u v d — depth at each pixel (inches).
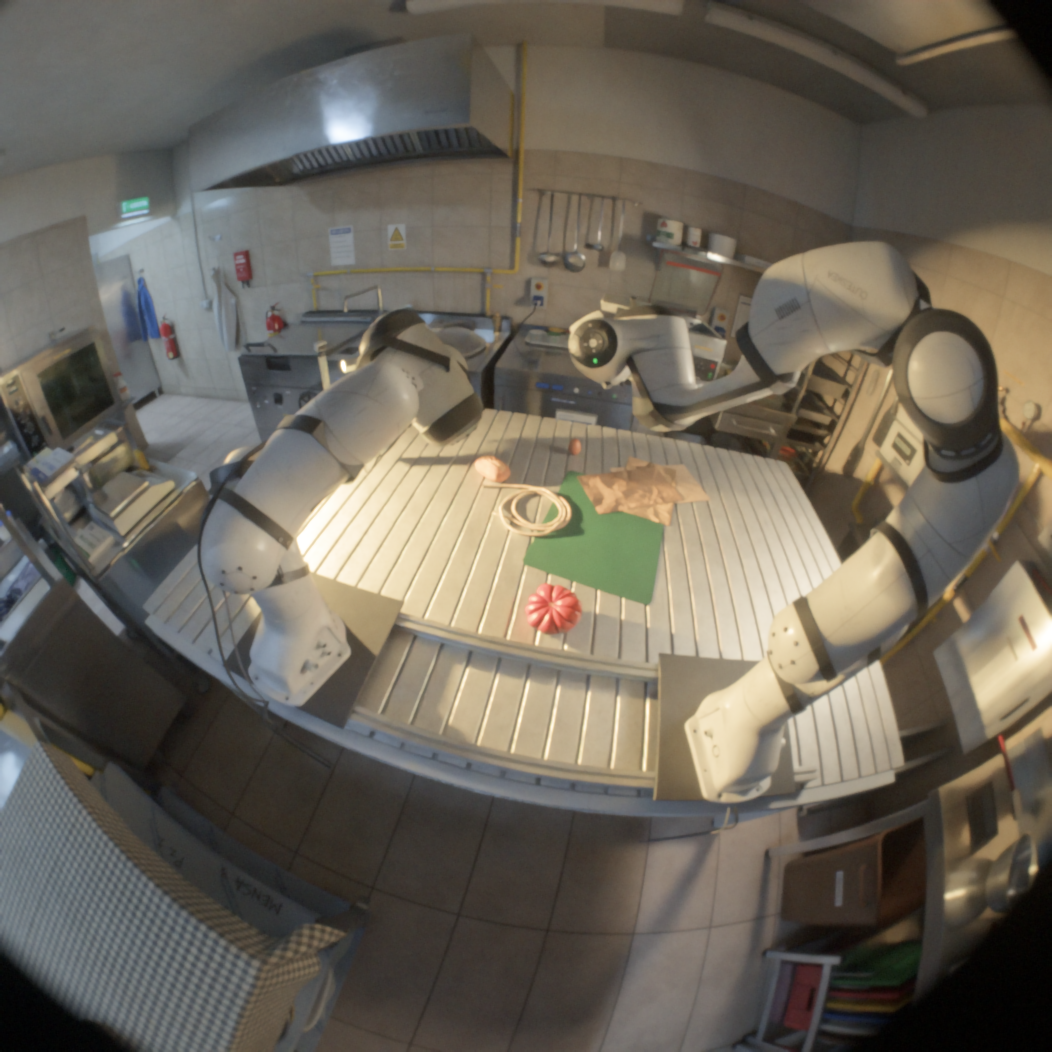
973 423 4.77
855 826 25.05
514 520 39.43
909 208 34.54
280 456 16.27
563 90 61.71
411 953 21.69
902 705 31.88
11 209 32.19
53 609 23.01
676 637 28.15
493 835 37.84
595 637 28.66
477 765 20.40
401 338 19.11
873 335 8.79
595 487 44.49
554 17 41.35
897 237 41.12
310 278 103.89
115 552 33.01
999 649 13.82
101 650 29.28
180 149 80.98
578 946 22.59
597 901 28.34
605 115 63.49
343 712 21.58
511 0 33.49
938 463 7.17
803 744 18.24
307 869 30.12
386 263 99.09
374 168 77.63
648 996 13.21
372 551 35.71
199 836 26.33
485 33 50.26
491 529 38.74
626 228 79.36
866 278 7.81
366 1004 13.19
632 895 28.31
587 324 19.08
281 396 91.16
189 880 15.72
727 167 62.32
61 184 45.75
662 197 72.12
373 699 23.88
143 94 36.56
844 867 15.08
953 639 22.99
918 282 6.67
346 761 45.57
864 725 17.52
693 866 30.17
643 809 17.24
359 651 25.62
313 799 39.54
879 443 54.02
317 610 23.29
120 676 31.62
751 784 15.05
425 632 27.76
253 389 92.34
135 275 118.09
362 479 44.89
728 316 82.15
